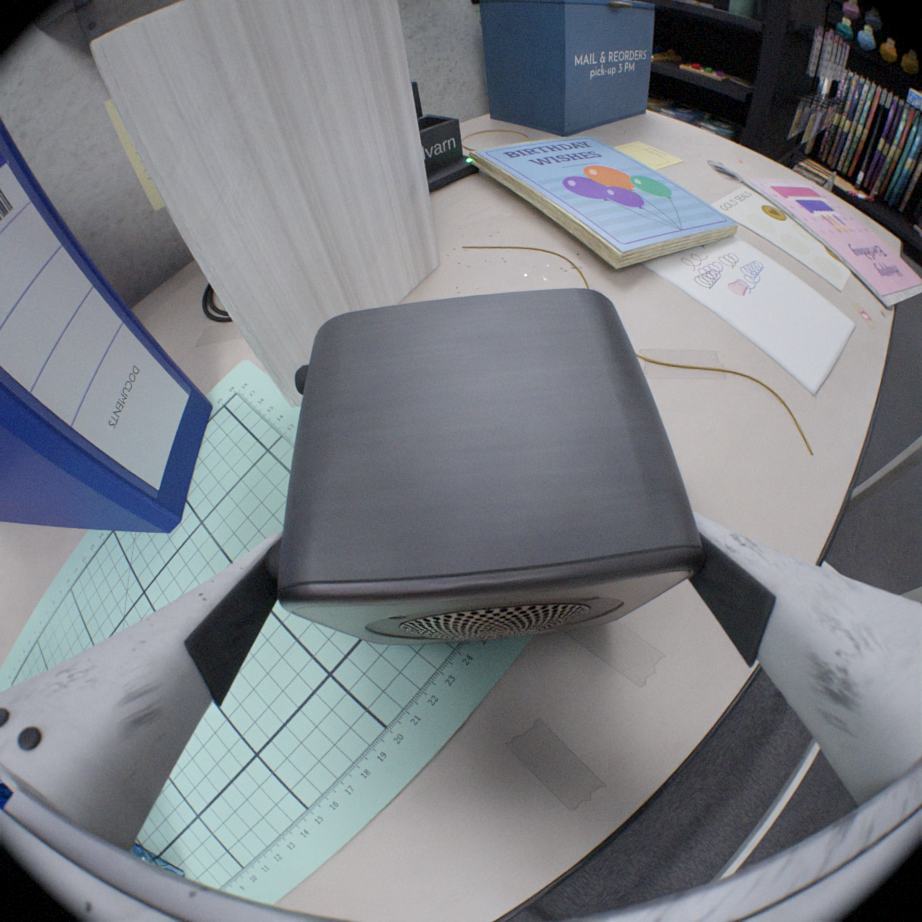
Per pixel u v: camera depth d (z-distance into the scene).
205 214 0.116
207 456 0.201
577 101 0.330
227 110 0.099
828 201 0.284
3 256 0.076
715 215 0.247
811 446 0.168
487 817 0.114
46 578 0.176
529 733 0.129
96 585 0.169
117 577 0.171
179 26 0.064
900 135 1.171
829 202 0.283
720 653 0.132
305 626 0.154
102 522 0.172
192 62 0.077
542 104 0.343
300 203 0.149
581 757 0.122
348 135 0.148
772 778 0.670
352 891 0.099
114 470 0.140
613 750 0.121
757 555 0.064
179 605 0.065
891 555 0.876
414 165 0.191
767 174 0.315
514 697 0.136
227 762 0.126
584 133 0.365
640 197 0.255
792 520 0.152
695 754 0.115
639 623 0.144
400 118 0.165
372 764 0.125
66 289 0.109
